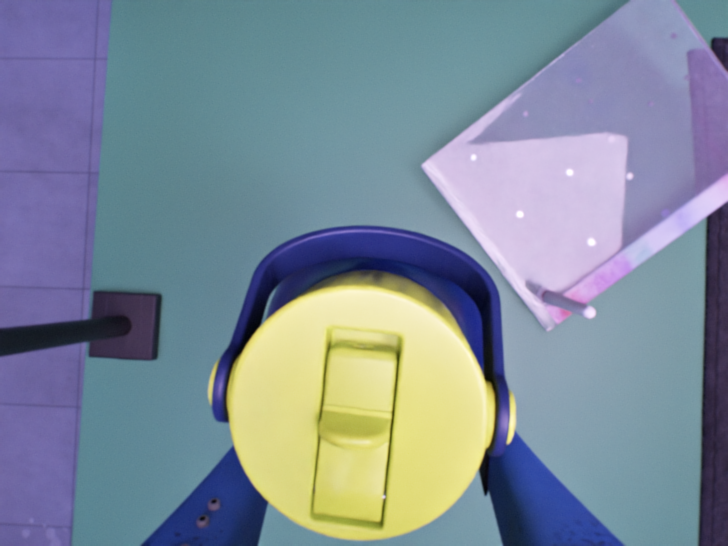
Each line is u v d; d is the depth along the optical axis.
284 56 0.475
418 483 0.095
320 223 0.467
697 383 0.444
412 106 0.467
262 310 0.122
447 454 0.094
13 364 1.308
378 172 0.466
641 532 0.441
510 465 0.127
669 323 0.447
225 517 0.114
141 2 0.484
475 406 0.093
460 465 0.094
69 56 1.335
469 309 0.142
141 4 0.484
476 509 0.449
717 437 0.437
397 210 0.464
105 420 0.469
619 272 0.433
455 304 0.136
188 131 0.477
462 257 0.123
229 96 0.476
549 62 0.462
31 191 1.325
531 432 0.449
